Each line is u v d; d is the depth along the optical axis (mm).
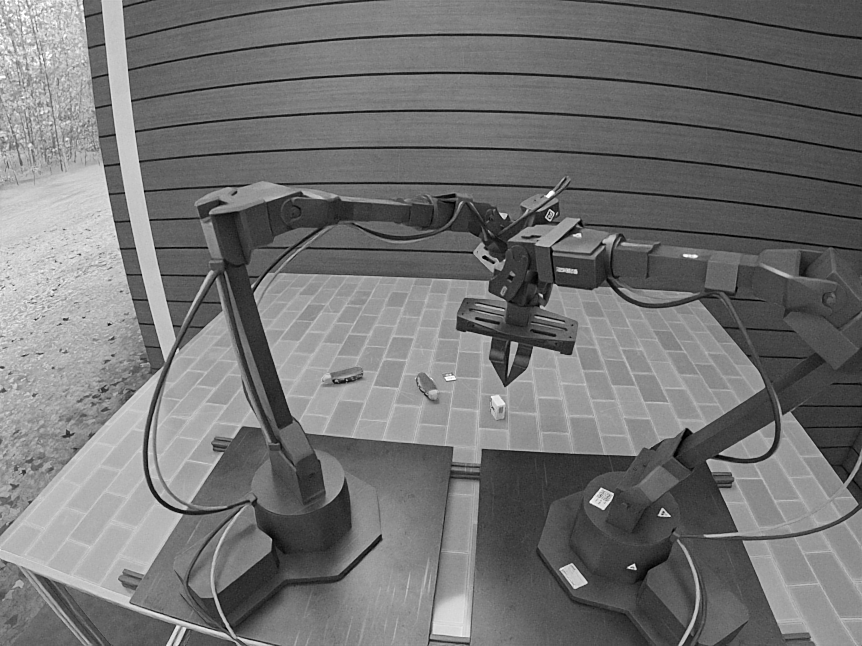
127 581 527
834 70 1131
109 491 693
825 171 1270
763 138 1263
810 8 1069
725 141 1288
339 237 1579
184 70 1365
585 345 1142
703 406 911
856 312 300
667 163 1346
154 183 1556
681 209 1402
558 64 1261
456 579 589
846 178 1266
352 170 1472
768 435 817
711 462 765
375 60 1312
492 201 1469
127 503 675
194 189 1553
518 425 876
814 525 614
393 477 723
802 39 1110
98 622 1193
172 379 1004
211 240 427
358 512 648
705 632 420
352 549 591
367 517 640
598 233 477
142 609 535
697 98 1245
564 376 1022
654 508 551
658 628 470
